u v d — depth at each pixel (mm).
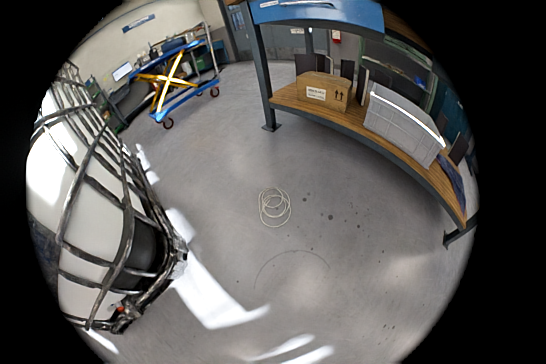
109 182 346
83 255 142
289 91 741
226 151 861
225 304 431
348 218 512
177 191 774
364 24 106
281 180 676
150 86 2394
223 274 499
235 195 682
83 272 144
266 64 551
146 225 431
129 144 1487
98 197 239
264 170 726
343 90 452
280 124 897
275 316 378
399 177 528
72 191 126
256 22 319
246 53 2692
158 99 2633
